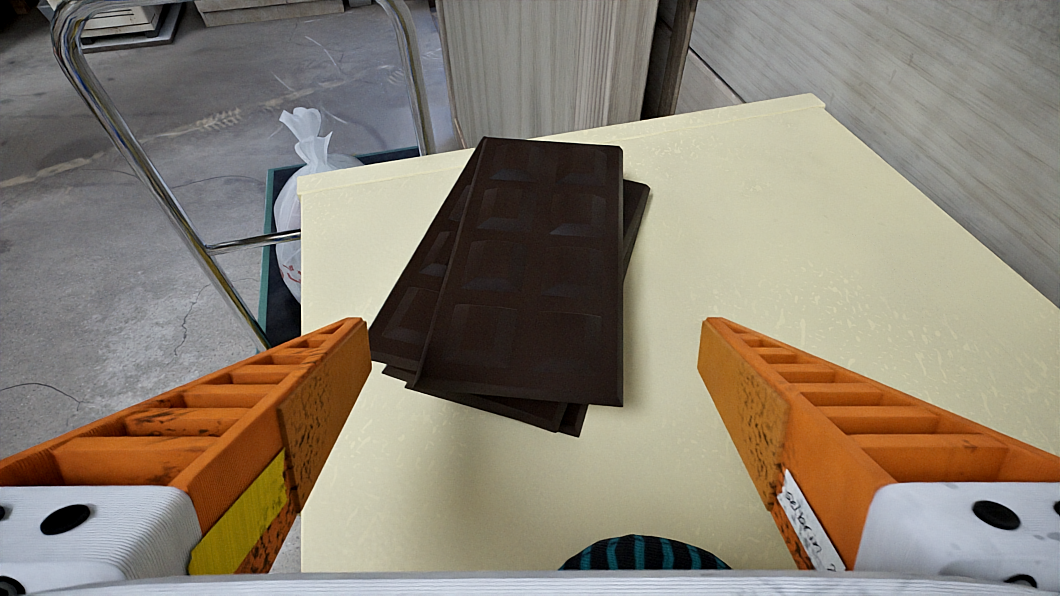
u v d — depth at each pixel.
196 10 2.519
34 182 1.687
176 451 0.078
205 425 0.088
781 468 0.097
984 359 0.200
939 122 0.259
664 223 0.249
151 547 0.063
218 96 2.023
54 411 1.173
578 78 0.504
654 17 0.407
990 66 0.232
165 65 2.177
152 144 1.821
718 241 0.241
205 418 0.087
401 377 0.184
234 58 2.217
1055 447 0.178
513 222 0.206
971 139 0.246
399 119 1.923
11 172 1.720
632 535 0.159
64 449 0.078
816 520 0.084
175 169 1.732
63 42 0.572
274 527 0.092
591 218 0.206
